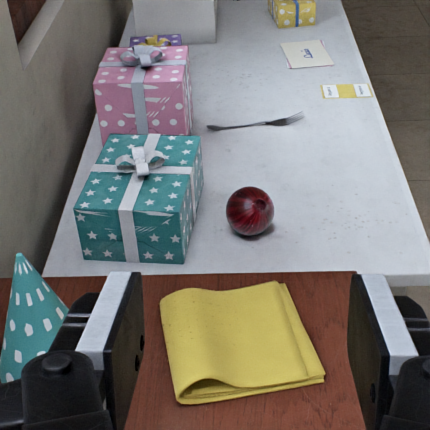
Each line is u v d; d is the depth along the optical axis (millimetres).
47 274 1048
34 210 1088
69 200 1206
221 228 1122
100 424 95
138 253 1050
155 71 1244
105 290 147
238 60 1651
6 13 981
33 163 1089
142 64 1233
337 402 712
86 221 1026
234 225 1073
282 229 1112
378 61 3371
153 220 1008
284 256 1058
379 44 3536
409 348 124
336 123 1384
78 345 126
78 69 1405
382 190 1188
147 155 1122
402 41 3553
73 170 1343
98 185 1060
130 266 1055
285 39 1741
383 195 1176
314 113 1421
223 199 1188
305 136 1348
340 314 814
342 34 1751
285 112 1430
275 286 843
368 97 1467
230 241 1093
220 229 1120
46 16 1241
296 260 1049
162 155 1083
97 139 1374
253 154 1302
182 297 810
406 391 110
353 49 1673
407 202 1157
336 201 1168
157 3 1683
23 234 1031
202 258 1063
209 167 1272
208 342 747
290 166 1263
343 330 793
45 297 700
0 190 939
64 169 1276
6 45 977
